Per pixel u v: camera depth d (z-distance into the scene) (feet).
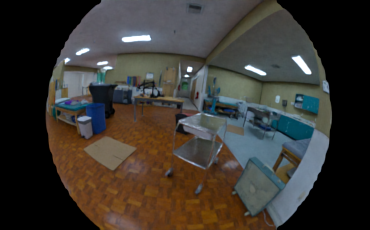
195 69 22.808
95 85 6.595
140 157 4.521
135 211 1.860
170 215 2.051
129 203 2.062
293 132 8.852
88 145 3.871
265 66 9.945
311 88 6.301
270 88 15.912
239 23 4.981
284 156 2.683
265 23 2.842
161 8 4.525
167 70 16.299
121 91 14.933
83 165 2.498
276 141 8.270
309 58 2.778
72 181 1.313
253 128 12.155
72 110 3.672
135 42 10.582
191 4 4.055
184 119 3.514
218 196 2.925
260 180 2.152
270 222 1.129
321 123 0.887
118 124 7.648
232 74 17.383
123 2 2.725
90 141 4.272
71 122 4.233
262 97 18.431
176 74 16.757
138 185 2.915
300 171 1.315
